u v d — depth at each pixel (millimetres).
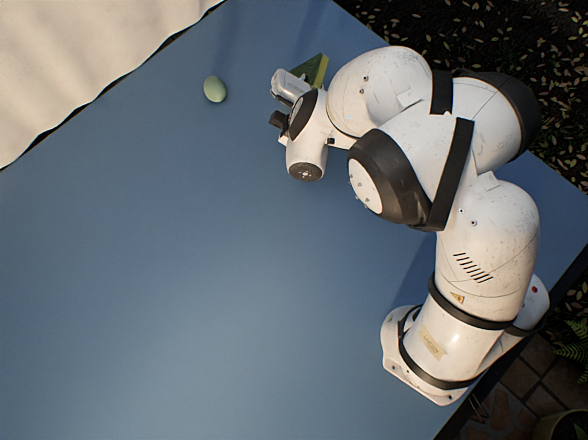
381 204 454
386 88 491
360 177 458
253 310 1001
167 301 1006
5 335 978
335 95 577
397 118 465
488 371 966
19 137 1088
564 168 1929
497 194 445
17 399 936
